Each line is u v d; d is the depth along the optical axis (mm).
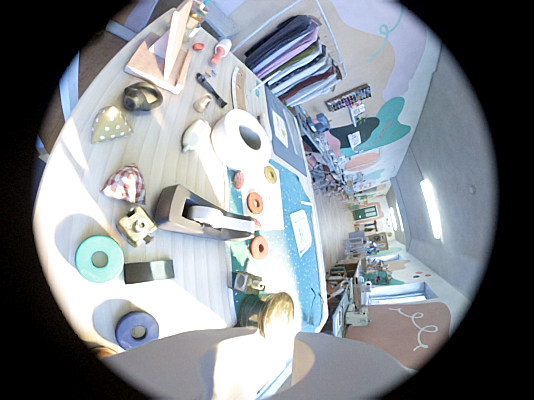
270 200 453
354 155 3746
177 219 169
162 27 244
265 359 257
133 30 742
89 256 107
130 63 170
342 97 1846
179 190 177
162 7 426
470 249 1285
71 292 81
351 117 2382
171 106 252
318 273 612
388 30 879
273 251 402
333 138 3025
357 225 10679
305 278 510
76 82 147
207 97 282
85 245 106
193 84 310
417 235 4096
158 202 181
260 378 224
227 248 287
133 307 131
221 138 302
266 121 516
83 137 124
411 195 4159
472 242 1242
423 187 2887
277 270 393
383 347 1040
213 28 579
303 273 507
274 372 259
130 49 179
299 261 504
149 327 130
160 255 185
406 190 4621
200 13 244
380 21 816
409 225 4993
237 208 338
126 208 163
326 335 57
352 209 10429
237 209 338
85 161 126
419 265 3033
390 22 793
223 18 677
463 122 1053
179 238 217
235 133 310
